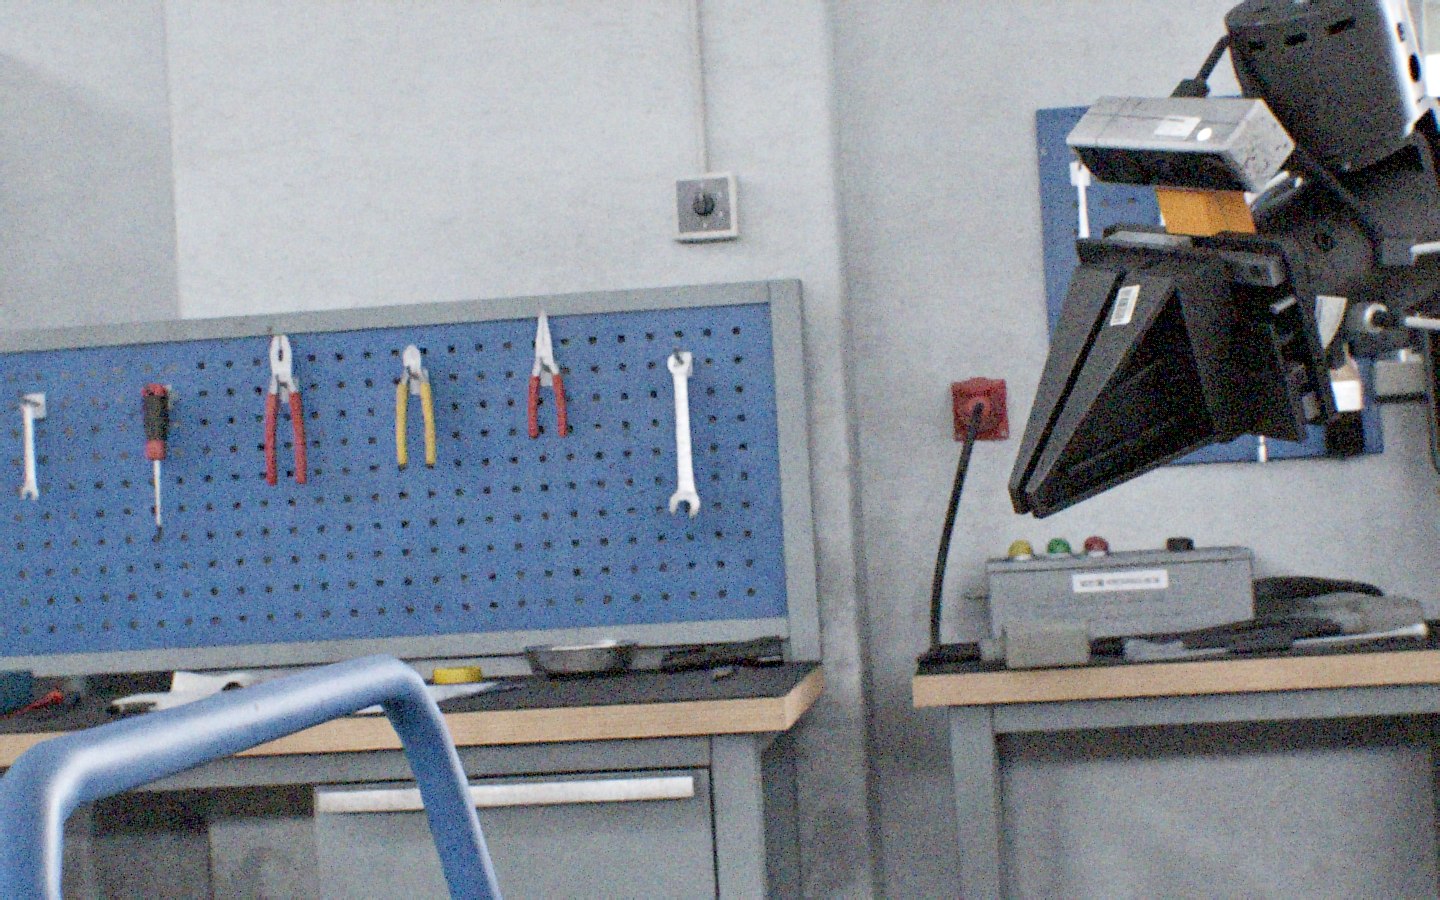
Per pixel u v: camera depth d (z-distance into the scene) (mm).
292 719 1339
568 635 3720
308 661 3764
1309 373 1026
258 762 3238
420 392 3708
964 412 3811
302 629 3770
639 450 3714
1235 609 3642
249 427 3781
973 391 3802
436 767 1630
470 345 3744
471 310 3738
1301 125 1056
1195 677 3302
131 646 3800
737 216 3704
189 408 3792
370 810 3186
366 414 3761
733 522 3698
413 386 3750
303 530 3771
